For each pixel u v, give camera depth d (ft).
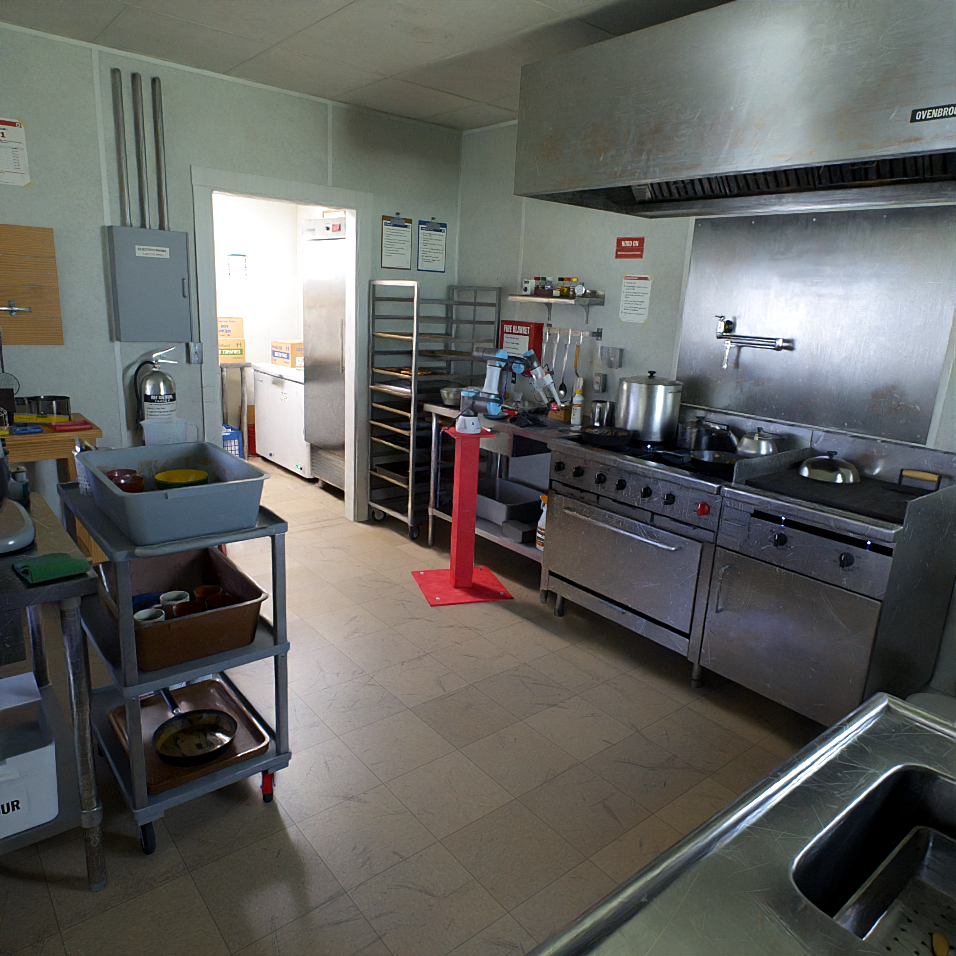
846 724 3.756
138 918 5.739
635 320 12.361
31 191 10.714
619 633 11.134
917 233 8.863
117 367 12.008
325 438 17.014
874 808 3.445
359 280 14.474
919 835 3.415
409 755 7.935
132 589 7.363
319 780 7.456
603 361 12.844
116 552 5.463
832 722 7.946
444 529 15.590
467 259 15.681
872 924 3.168
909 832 3.379
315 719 8.502
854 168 8.818
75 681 5.440
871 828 3.492
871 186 8.854
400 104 13.378
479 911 5.976
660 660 10.358
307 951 5.533
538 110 9.383
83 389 11.769
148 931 5.630
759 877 2.794
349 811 7.037
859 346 9.555
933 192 8.266
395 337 14.130
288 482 18.632
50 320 11.192
